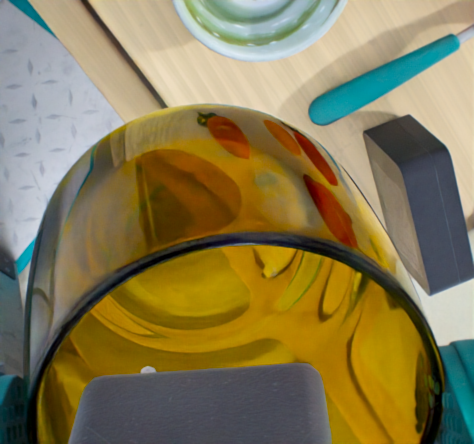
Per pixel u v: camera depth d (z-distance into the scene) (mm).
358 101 587
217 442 124
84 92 1176
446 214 570
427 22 589
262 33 555
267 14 555
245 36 553
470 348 202
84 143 1201
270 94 585
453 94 611
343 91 585
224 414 130
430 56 582
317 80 588
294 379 137
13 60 1142
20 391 210
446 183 562
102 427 129
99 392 138
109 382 140
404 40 590
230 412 130
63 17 566
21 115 1170
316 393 134
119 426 129
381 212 633
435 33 592
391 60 593
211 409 132
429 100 609
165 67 564
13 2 1117
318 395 134
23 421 213
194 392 136
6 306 1120
